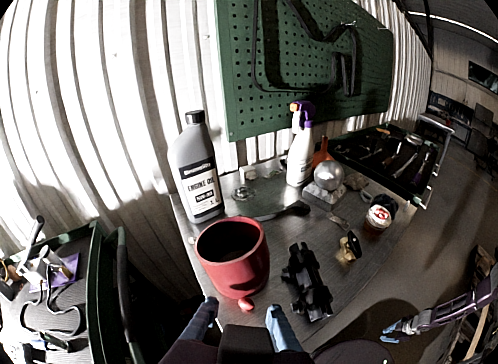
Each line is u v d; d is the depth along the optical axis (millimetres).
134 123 407
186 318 837
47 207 327
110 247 435
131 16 249
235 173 595
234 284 225
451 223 1144
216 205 411
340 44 569
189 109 483
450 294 580
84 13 167
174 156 308
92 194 422
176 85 428
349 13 495
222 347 67
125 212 513
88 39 224
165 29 326
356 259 280
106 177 430
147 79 378
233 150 607
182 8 308
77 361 93
